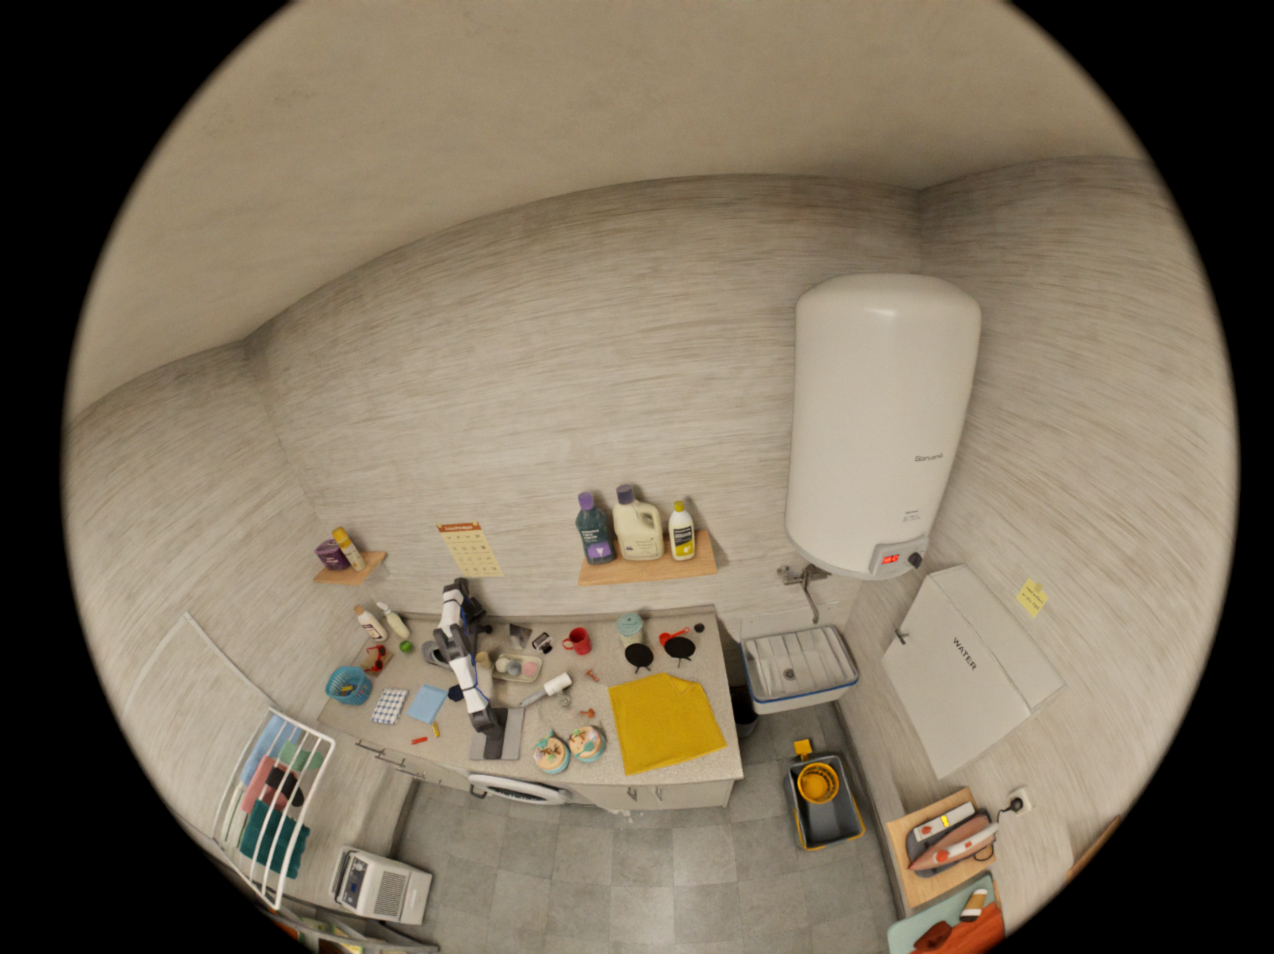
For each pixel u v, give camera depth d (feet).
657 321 2.811
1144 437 0.695
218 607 1.997
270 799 1.282
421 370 2.967
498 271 2.573
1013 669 1.408
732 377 3.045
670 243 2.499
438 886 2.481
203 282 0.963
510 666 3.802
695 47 0.766
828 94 1.013
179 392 1.686
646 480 3.569
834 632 4.679
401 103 0.723
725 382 3.069
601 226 2.428
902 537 2.115
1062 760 0.822
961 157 1.270
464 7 0.367
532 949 1.775
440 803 3.937
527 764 2.799
